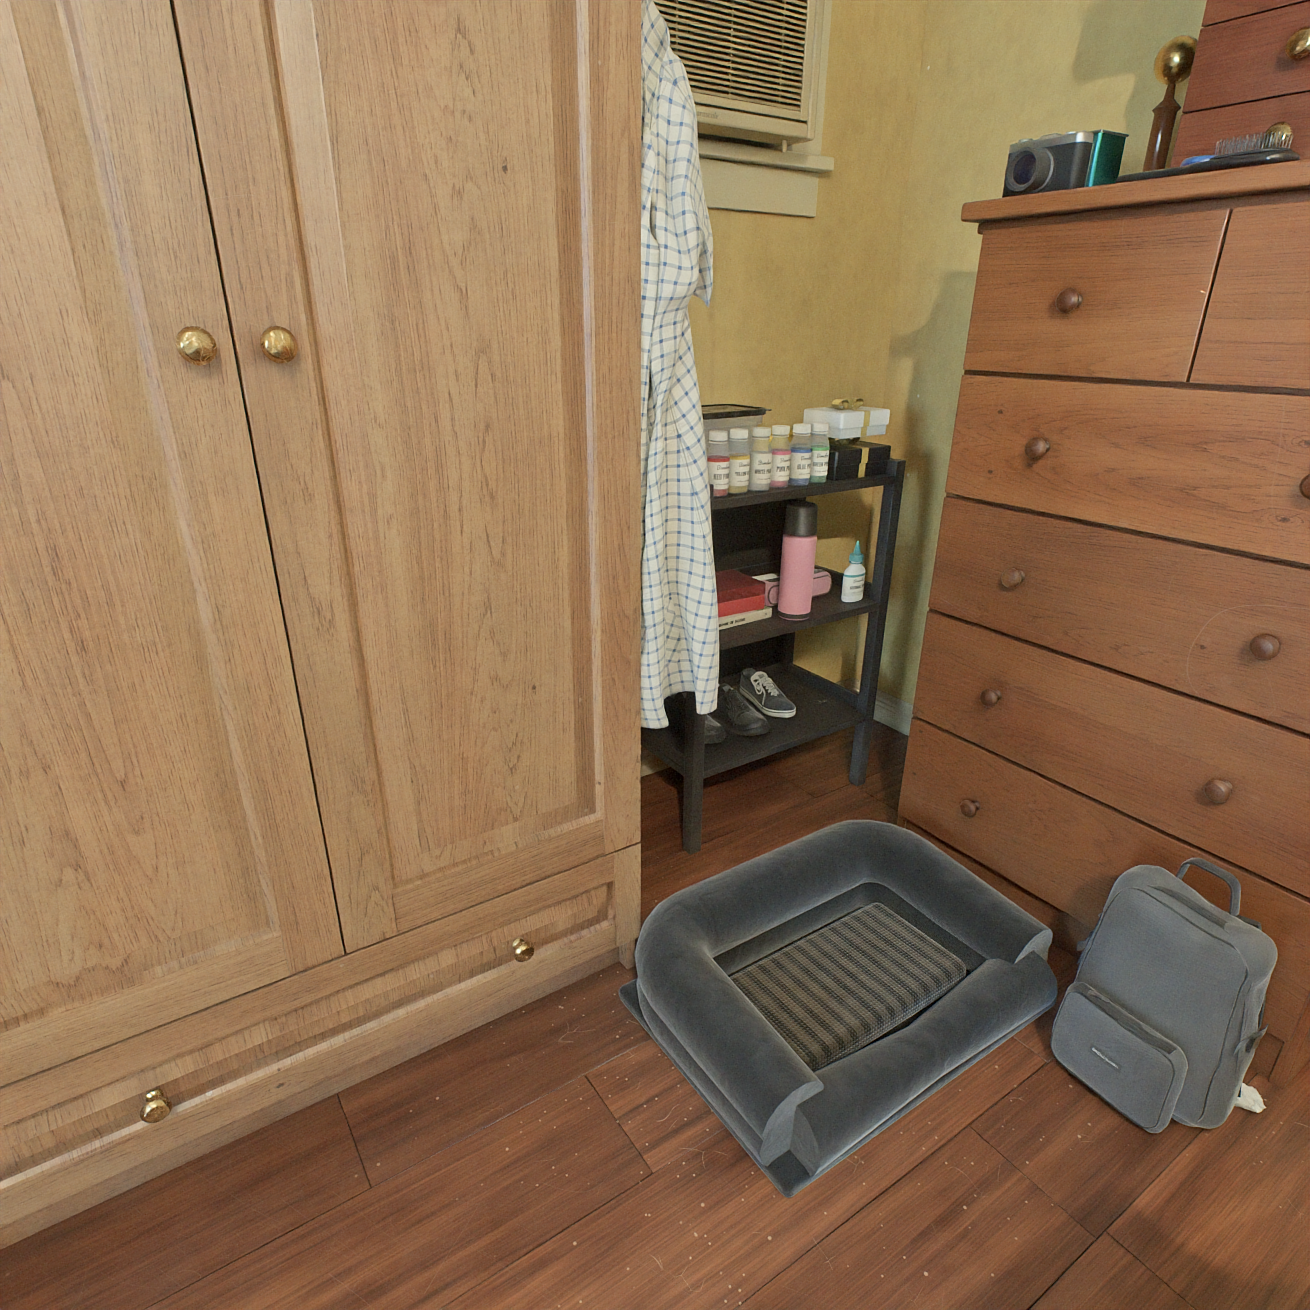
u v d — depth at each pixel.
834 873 1.481
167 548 0.836
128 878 0.919
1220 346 1.086
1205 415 1.118
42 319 0.720
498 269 0.922
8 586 0.770
